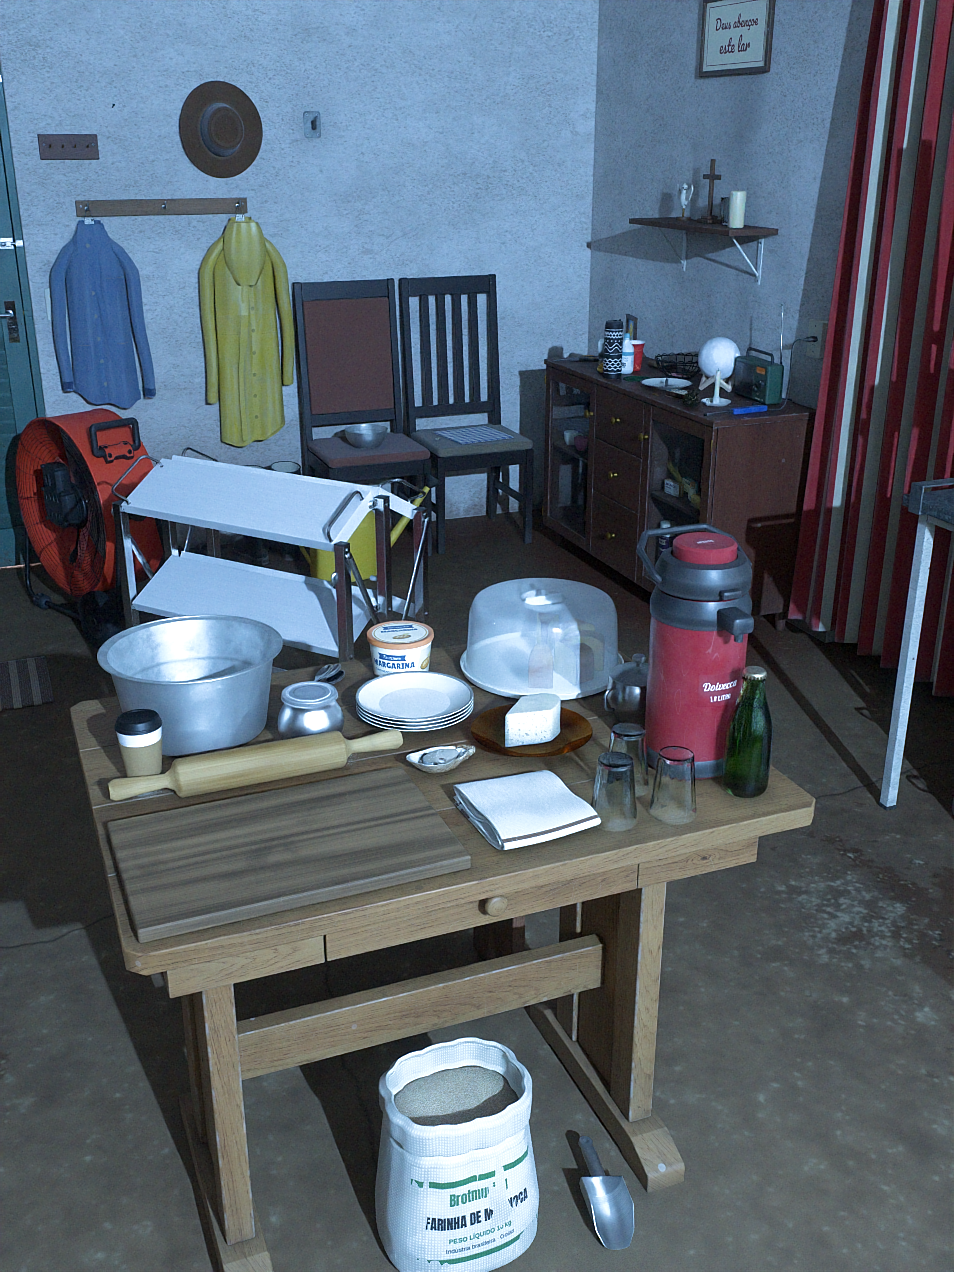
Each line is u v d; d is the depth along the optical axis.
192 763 1.759
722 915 2.852
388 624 2.200
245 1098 2.310
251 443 5.345
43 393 4.964
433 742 1.937
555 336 5.696
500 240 5.443
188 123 4.799
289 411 5.358
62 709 3.880
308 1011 2.009
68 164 4.713
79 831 3.198
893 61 3.595
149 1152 2.187
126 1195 2.098
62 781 3.446
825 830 3.202
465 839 1.670
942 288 3.523
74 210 4.775
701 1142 2.208
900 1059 2.407
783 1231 2.029
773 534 4.287
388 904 1.538
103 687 4.035
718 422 4.038
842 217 3.992
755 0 4.238
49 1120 2.258
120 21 4.613
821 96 4.006
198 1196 2.096
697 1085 2.341
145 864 1.576
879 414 3.868
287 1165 2.159
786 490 4.243
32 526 4.688
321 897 1.527
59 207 4.752
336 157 5.066
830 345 4.009
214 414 5.243
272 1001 2.569
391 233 5.256
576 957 2.164
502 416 5.736
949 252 3.486
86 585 4.625
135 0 4.607
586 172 5.481
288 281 5.166
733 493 4.166
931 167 3.503
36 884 2.971
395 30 4.981
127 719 1.771
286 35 4.839
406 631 2.168
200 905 1.492
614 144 5.281
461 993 2.095
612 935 2.149
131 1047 2.439
